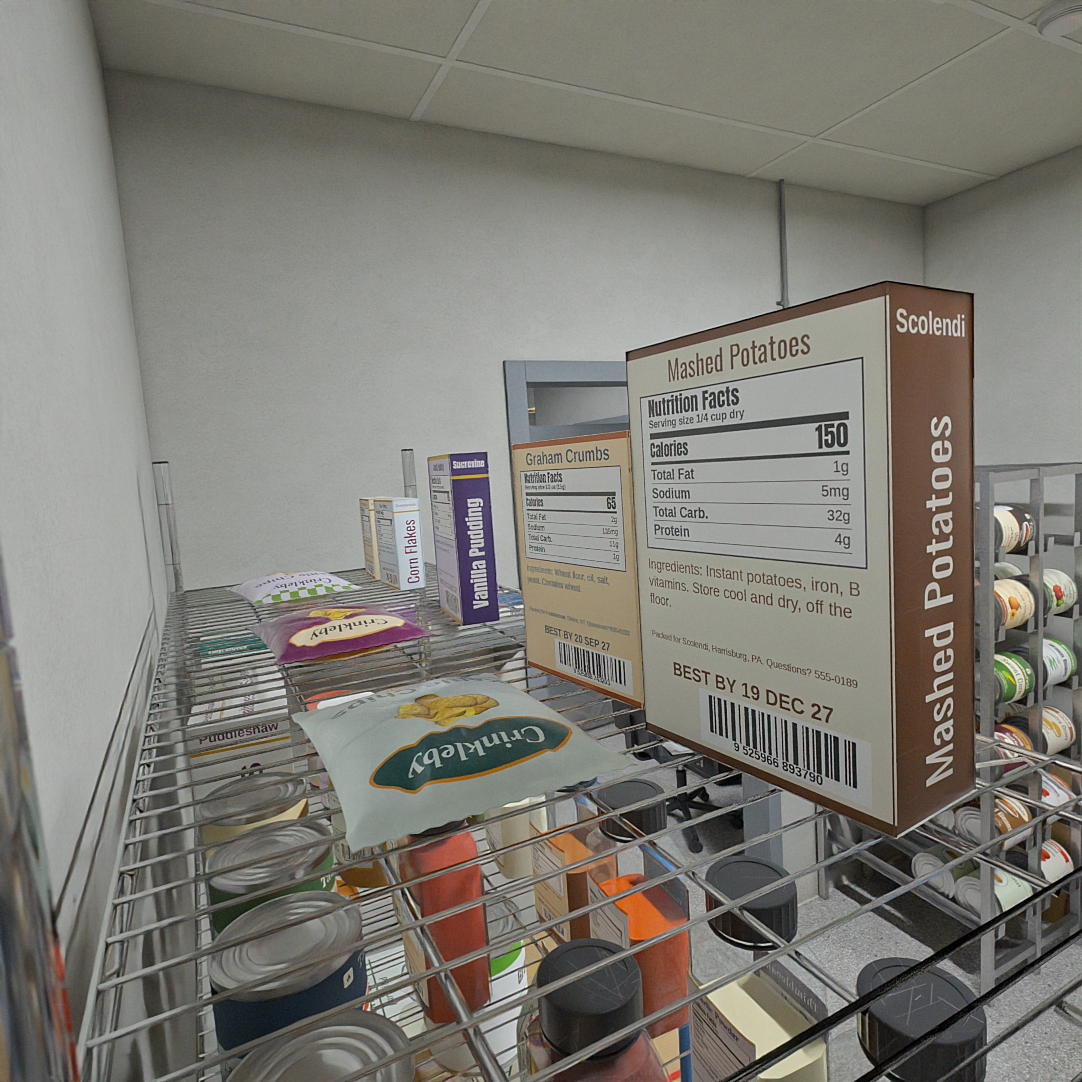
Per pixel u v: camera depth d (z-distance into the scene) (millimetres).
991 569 2073
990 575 2072
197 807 805
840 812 320
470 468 751
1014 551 2186
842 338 293
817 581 316
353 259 1849
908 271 2867
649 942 246
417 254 1927
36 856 113
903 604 292
